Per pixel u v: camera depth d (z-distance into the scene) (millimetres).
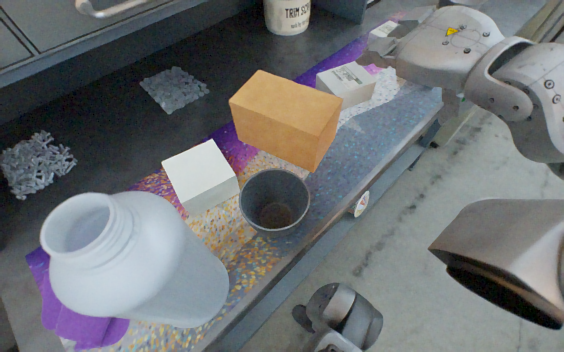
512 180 1457
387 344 1054
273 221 374
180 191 353
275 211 383
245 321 930
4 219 392
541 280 127
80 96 540
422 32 269
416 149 1333
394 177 1245
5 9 233
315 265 1031
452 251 154
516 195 1406
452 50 245
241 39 644
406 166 1278
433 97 518
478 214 173
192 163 378
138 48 590
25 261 358
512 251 132
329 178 420
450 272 180
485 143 1601
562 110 202
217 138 470
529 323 1085
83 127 492
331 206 393
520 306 151
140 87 552
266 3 604
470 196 1407
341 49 611
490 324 1085
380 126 479
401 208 1376
